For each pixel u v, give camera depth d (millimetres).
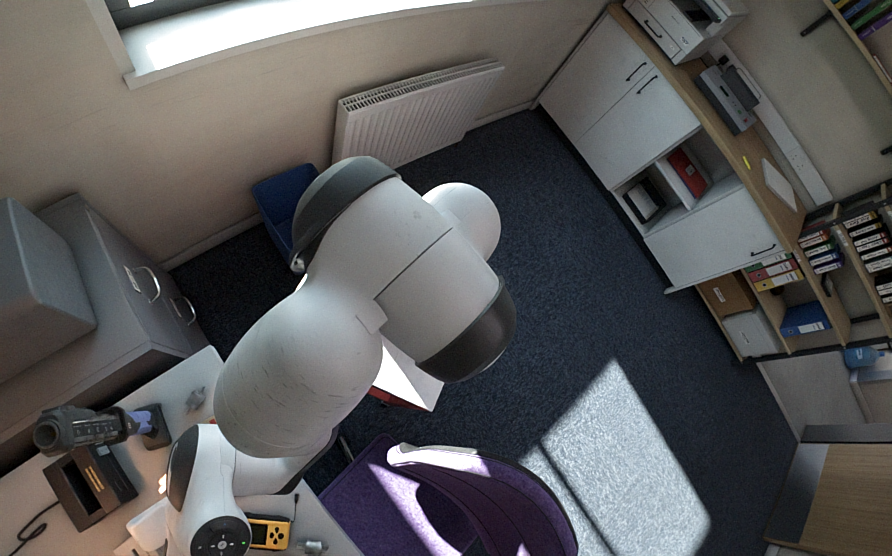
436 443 1546
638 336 2145
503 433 1665
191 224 1228
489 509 801
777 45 1519
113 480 540
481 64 1409
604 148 2142
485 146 2151
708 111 1621
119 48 561
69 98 564
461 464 648
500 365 1763
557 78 2113
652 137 1870
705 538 1901
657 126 1815
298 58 906
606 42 1762
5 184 588
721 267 1932
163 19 677
